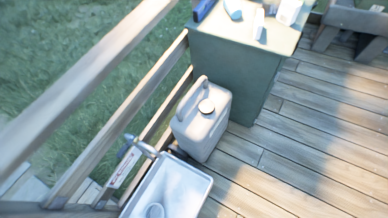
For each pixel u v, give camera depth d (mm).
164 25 2702
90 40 2824
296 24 749
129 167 840
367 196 1054
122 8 3105
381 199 1043
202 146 897
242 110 1170
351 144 1202
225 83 1029
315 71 1512
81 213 708
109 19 2932
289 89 1452
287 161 1187
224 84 1041
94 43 2741
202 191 1029
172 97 1060
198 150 940
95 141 662
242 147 1261
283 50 687
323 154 1188
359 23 1278
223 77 994
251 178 1158
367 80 1424
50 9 3403
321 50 1585
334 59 1553
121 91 2222
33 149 431
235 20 798
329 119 1299
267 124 1326
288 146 1235
